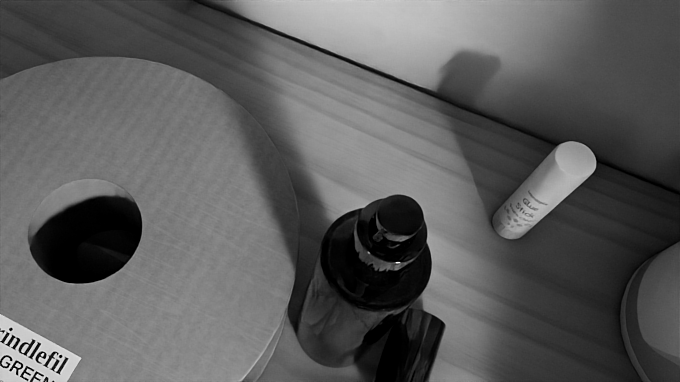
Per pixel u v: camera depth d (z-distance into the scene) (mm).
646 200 369
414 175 375
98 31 420
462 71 376
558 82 349
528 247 356
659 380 312
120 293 277
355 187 372
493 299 344
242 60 410
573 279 349
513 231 348
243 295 277
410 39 374
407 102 397
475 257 354
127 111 316
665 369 305
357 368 328
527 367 329
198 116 315
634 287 333
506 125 391
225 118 315
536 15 318
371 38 389
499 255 354
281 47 415
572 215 365
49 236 318
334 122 391
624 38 306
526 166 378
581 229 361
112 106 317
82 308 274
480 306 342
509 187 372
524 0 314
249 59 411
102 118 314
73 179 300
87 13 426
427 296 345
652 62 310
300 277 349
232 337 269
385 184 373
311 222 363
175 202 295
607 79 331
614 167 385
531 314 340
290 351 332
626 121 350
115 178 301
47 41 416
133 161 304
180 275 280
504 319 339
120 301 275
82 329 270
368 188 372
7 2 430
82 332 270
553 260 353
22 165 303
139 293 277
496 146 384
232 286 278
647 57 309
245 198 296
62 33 419
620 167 382
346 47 407
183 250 285
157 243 287
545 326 338
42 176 301
